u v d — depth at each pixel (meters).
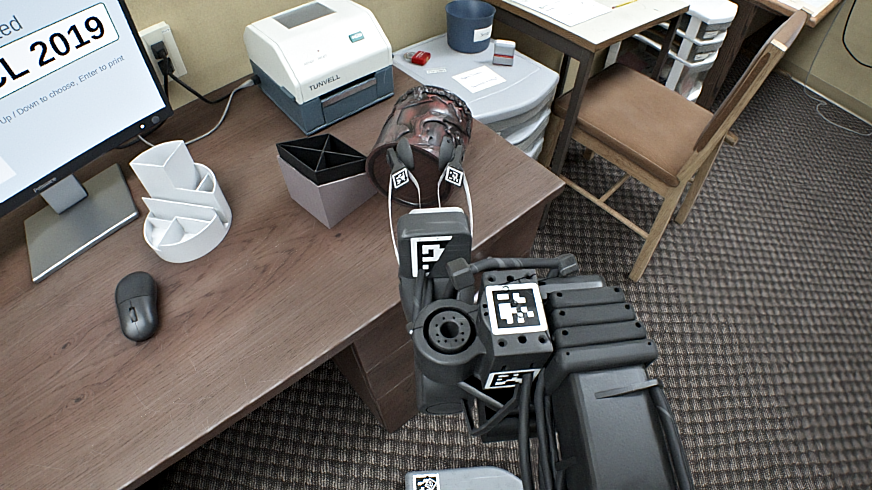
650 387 0.207
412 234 0.297
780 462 1.023
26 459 0.411
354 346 0.619
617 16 1.074
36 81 0.468
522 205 0.665
